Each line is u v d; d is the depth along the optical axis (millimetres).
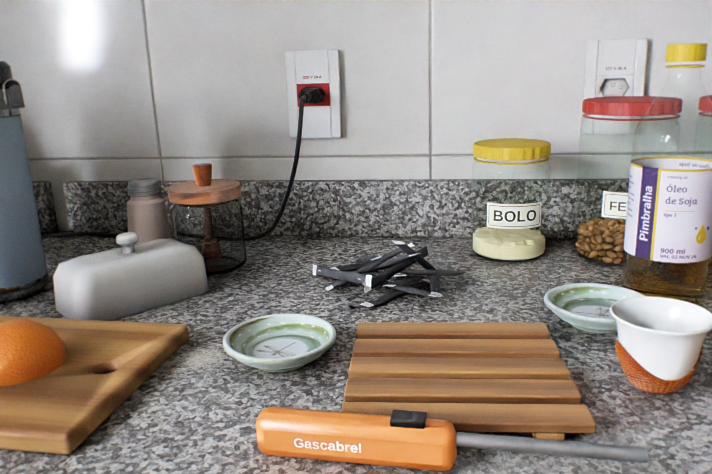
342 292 722
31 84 980
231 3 905
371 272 785
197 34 924
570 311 626
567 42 855
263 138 950
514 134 896
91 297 646
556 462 413
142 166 990
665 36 836
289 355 554
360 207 929
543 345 544
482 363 516
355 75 907
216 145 964
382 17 881
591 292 653
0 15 958
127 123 975
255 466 419
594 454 386
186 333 605
